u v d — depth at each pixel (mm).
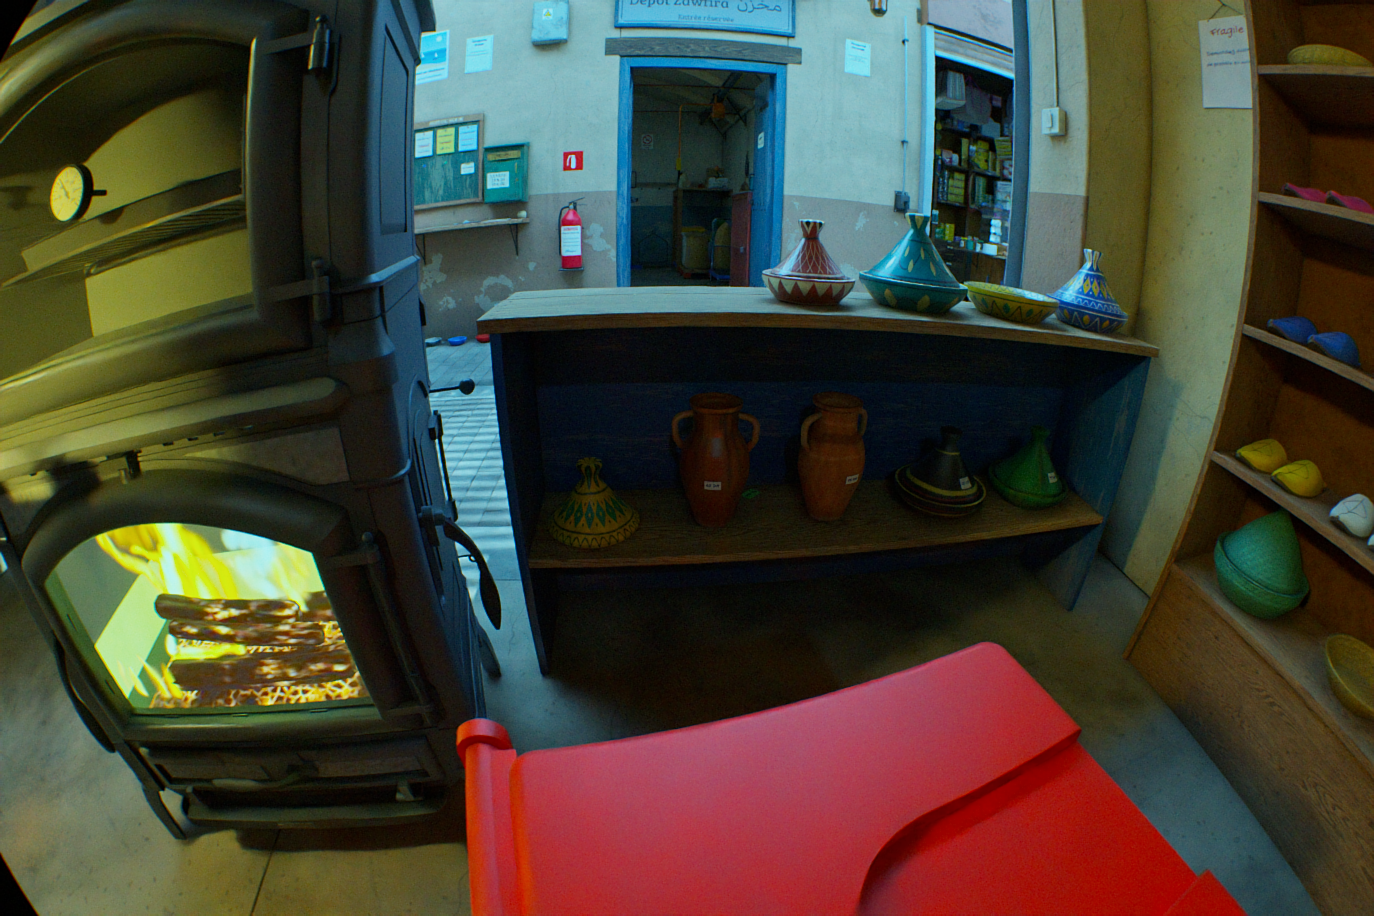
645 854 241
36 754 456
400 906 580
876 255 4207
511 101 3381
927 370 1234
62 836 352
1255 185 615
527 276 3959
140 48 230
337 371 449
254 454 448
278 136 330
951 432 1132
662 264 9000
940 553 1463
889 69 3559
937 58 4841
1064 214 1267
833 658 1190
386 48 401
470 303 3974
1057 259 1336
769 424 1242
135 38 205
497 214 3730
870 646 1222
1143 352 973
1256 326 734
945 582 1440
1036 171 1348
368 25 337
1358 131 413
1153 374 1283
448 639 644
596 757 300
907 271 945
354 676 685
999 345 1230
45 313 340
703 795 279
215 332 364
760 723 330
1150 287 1248
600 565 1021
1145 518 1334
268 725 528
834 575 1440
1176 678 904
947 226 6505
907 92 3650
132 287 479
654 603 1364
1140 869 198
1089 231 1205
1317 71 363
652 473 1256
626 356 1141
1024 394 1294
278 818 581
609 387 1163
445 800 686
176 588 578
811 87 3593
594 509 1060
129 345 322
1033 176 1368
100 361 307
